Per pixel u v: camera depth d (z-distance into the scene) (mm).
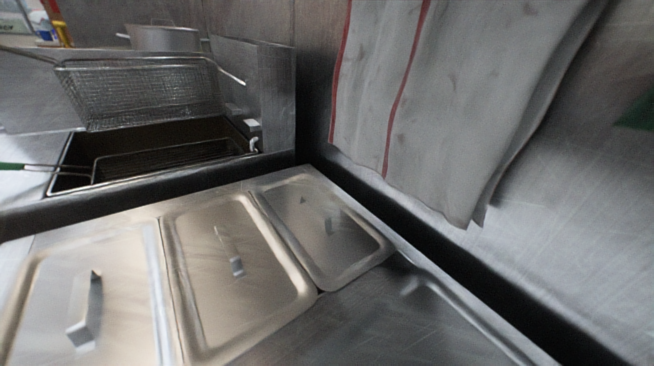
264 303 330
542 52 218
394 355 289
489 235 367
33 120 630
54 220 440
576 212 278
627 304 264
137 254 381
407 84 332
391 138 386
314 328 308
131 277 347
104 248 385
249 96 617
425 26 294
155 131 779
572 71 252
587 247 279
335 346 288
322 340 293
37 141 598
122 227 420
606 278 272
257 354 278
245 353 278
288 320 310
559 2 204
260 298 336
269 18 744
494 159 274
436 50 304
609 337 284
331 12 517
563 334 322
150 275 351
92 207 465
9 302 300
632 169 236
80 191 456
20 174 477
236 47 600
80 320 268
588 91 246
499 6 241
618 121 193
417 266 407
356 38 398
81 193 445
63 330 283
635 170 235
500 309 384
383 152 420
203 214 472
